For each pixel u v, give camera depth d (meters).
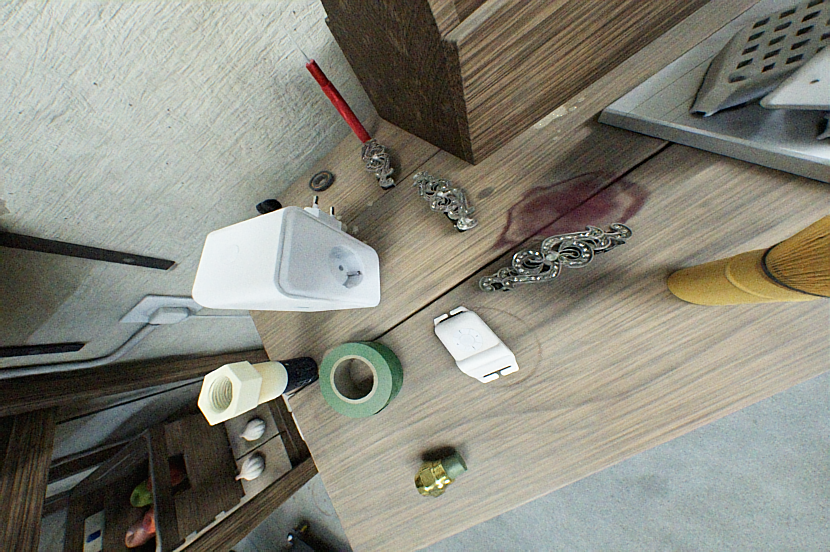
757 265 0.077
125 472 0.646
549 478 0.113
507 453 0.122
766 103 0.091
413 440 0.142
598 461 0.108
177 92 0.190
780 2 0.124
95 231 0.241
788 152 0.106
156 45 0.167
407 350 0.161
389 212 0.208
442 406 0.141
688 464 0.587
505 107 0.147
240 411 0.125
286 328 0.215
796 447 0.532
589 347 0.122
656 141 0.139
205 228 0.300
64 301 0.285
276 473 0.516
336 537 0.868
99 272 0.278
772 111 0.112
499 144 0.175
